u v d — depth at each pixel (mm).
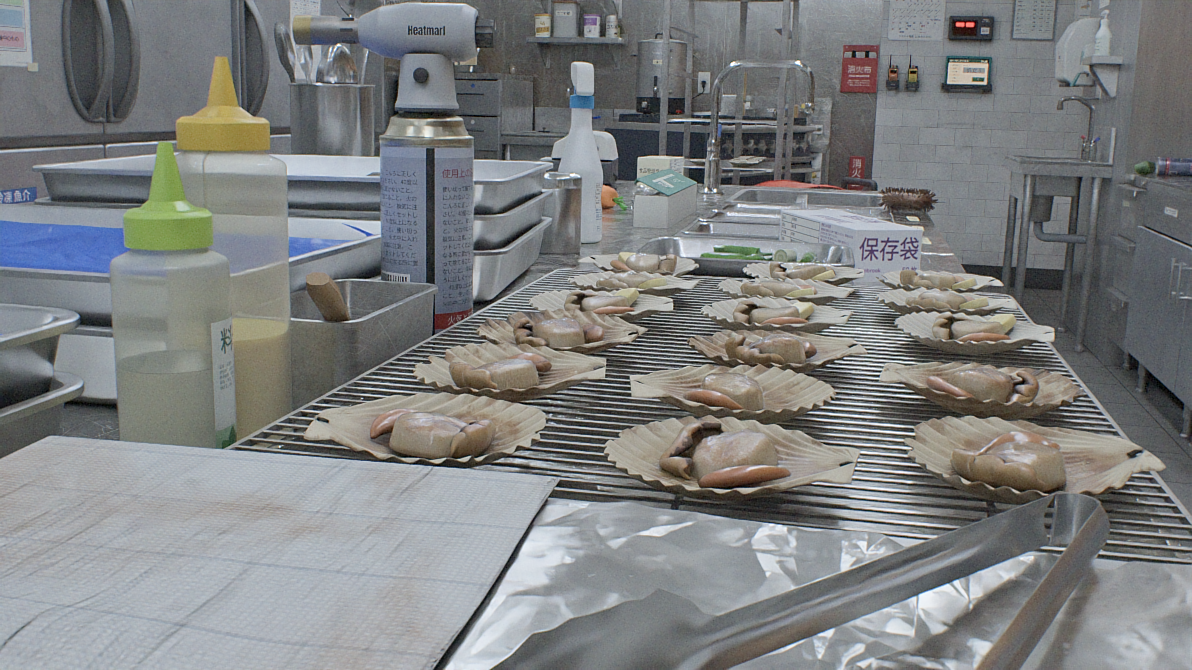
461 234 828
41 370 530
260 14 3363
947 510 558
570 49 6894
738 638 267
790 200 2667
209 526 362
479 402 529
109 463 418
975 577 343
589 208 1567
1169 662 291
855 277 932
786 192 2665
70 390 535
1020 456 450
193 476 408
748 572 343
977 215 6545
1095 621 315
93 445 439
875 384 647
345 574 328
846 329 807
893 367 608
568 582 333
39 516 366
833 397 544
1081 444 480
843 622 291
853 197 2633
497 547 350
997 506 566
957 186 6541
